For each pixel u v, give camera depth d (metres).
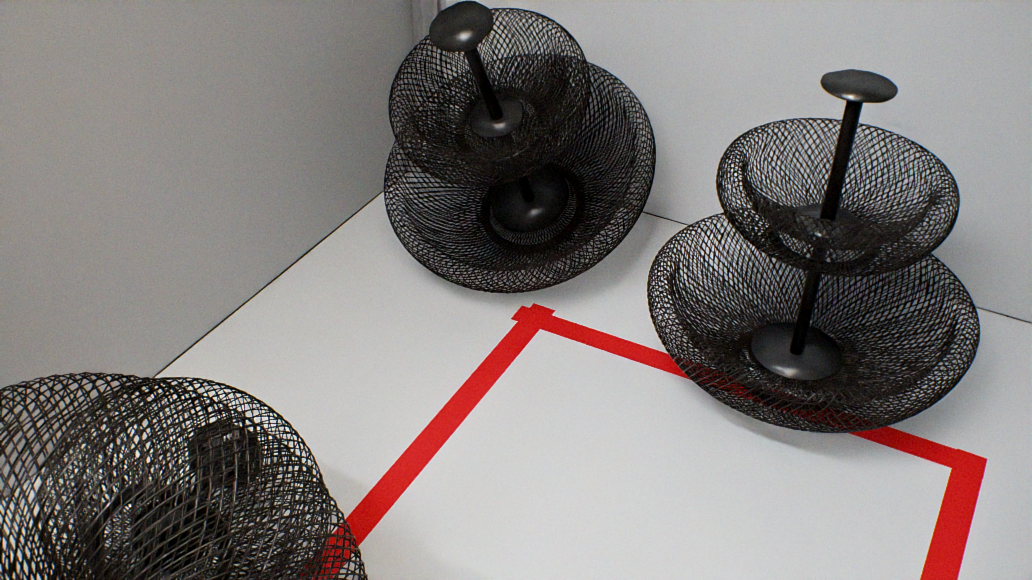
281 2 0.974
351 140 1.151
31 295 0.812
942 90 0.969
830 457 0.898
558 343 1.018
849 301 1.042
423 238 1.065
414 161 0.987
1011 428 0.929
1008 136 0.962
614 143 1.111
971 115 0.968
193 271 0.977
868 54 0.984
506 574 0.794
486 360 0.996
